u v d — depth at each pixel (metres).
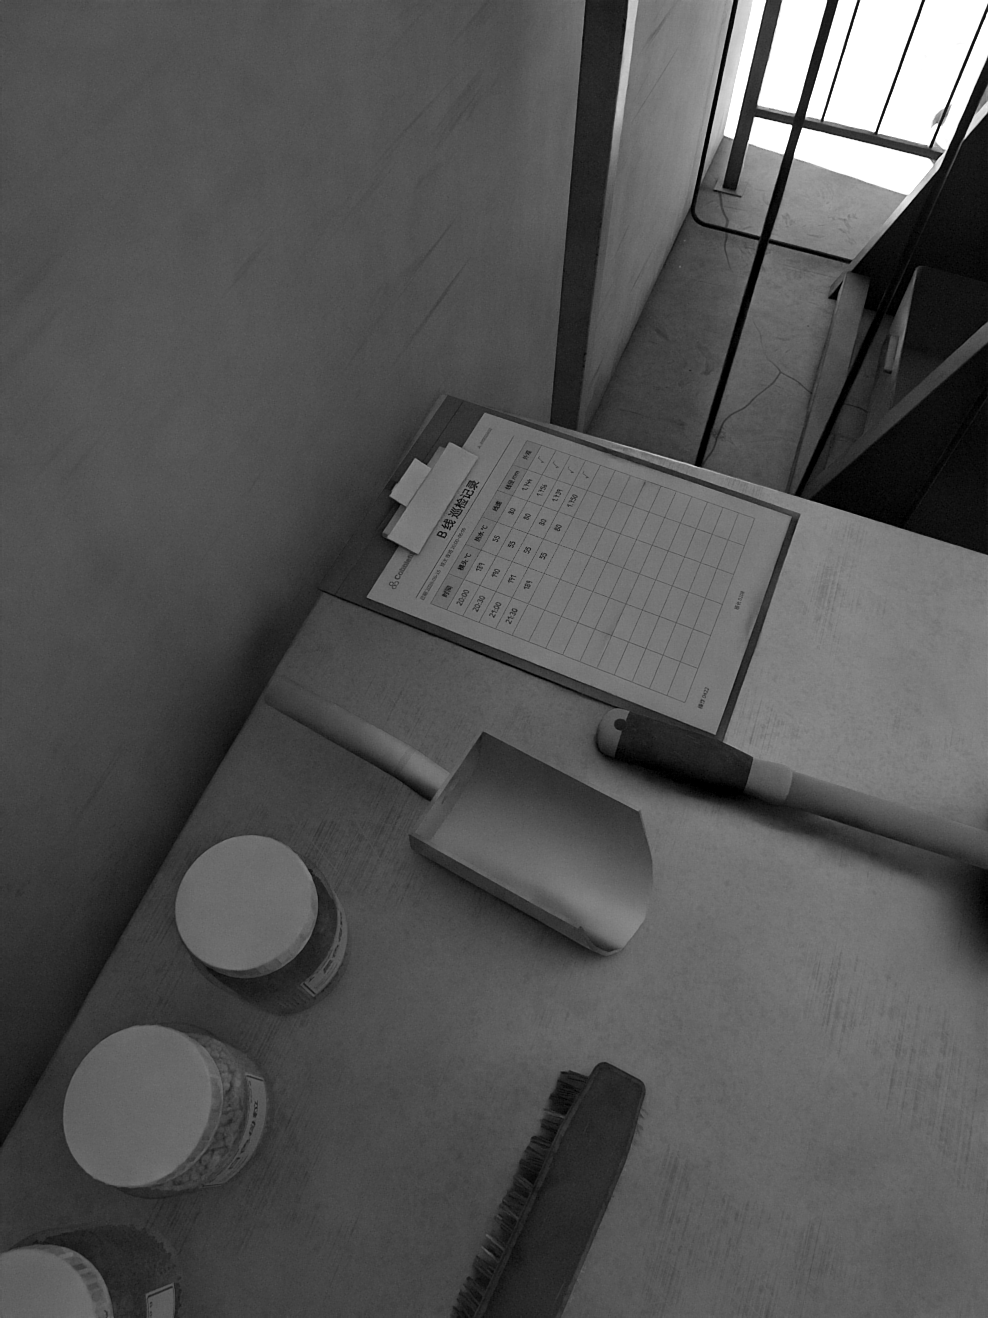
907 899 0.537
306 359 0.616
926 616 0.644
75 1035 0.493
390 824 0.560
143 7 0.364
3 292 0.350
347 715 0.544
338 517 0.764
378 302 0.696
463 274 0.857
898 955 0.520
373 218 0.638
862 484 1.517
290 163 0.513
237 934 0.416
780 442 1.885
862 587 0.657
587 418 1.847
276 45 0.460
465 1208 0.452
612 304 1.690
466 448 0.719
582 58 0.781
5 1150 0.461
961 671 0.621
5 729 0.440
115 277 0.409
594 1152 0.414
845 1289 0.432
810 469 1.106
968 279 1.848
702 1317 0.427
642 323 2.078
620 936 0.519
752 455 1.865
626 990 0.510
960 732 0.596
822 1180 0.459
